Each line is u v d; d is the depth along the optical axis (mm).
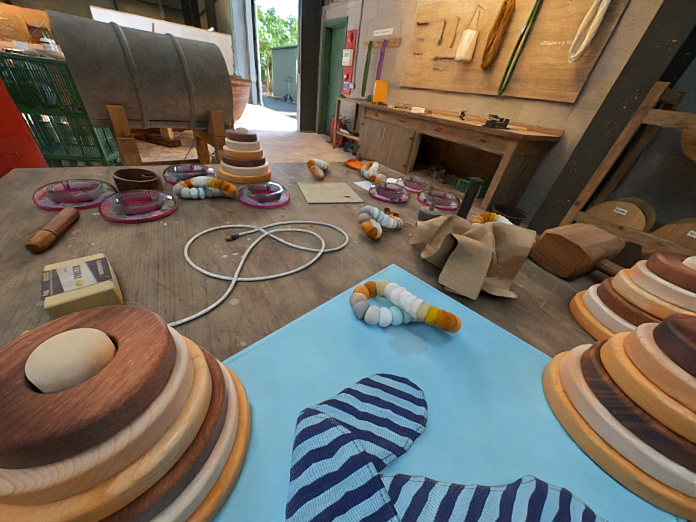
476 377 266
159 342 131
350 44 4742
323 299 340
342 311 323
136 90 1569
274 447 195
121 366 119
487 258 332
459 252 341
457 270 358
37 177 549
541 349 312
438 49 3303
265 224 494
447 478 192
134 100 1599
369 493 162
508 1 2503
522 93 2632
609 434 204
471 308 360
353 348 278
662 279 297
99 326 135
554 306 386
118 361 120
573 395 231
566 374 245
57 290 261
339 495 159
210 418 156
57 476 99
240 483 176
